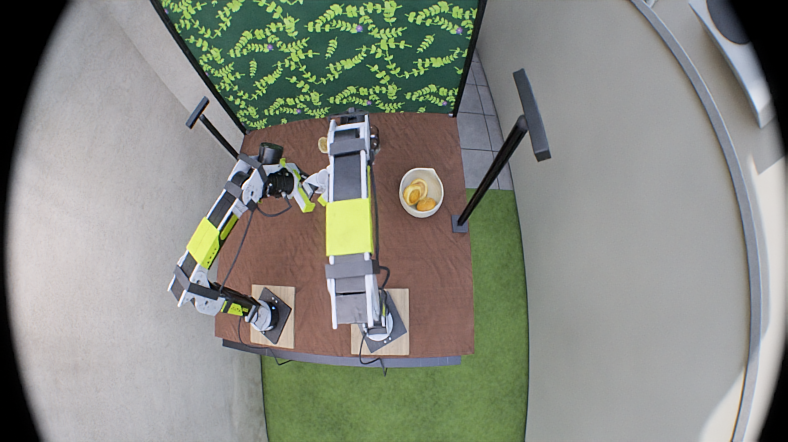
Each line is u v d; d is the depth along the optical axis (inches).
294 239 33.36
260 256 32.81
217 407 37.34
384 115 37.97
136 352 18.65
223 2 13.92
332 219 13.68
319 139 37.04
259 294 31.05
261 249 33.05
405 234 33.48
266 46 22.49
